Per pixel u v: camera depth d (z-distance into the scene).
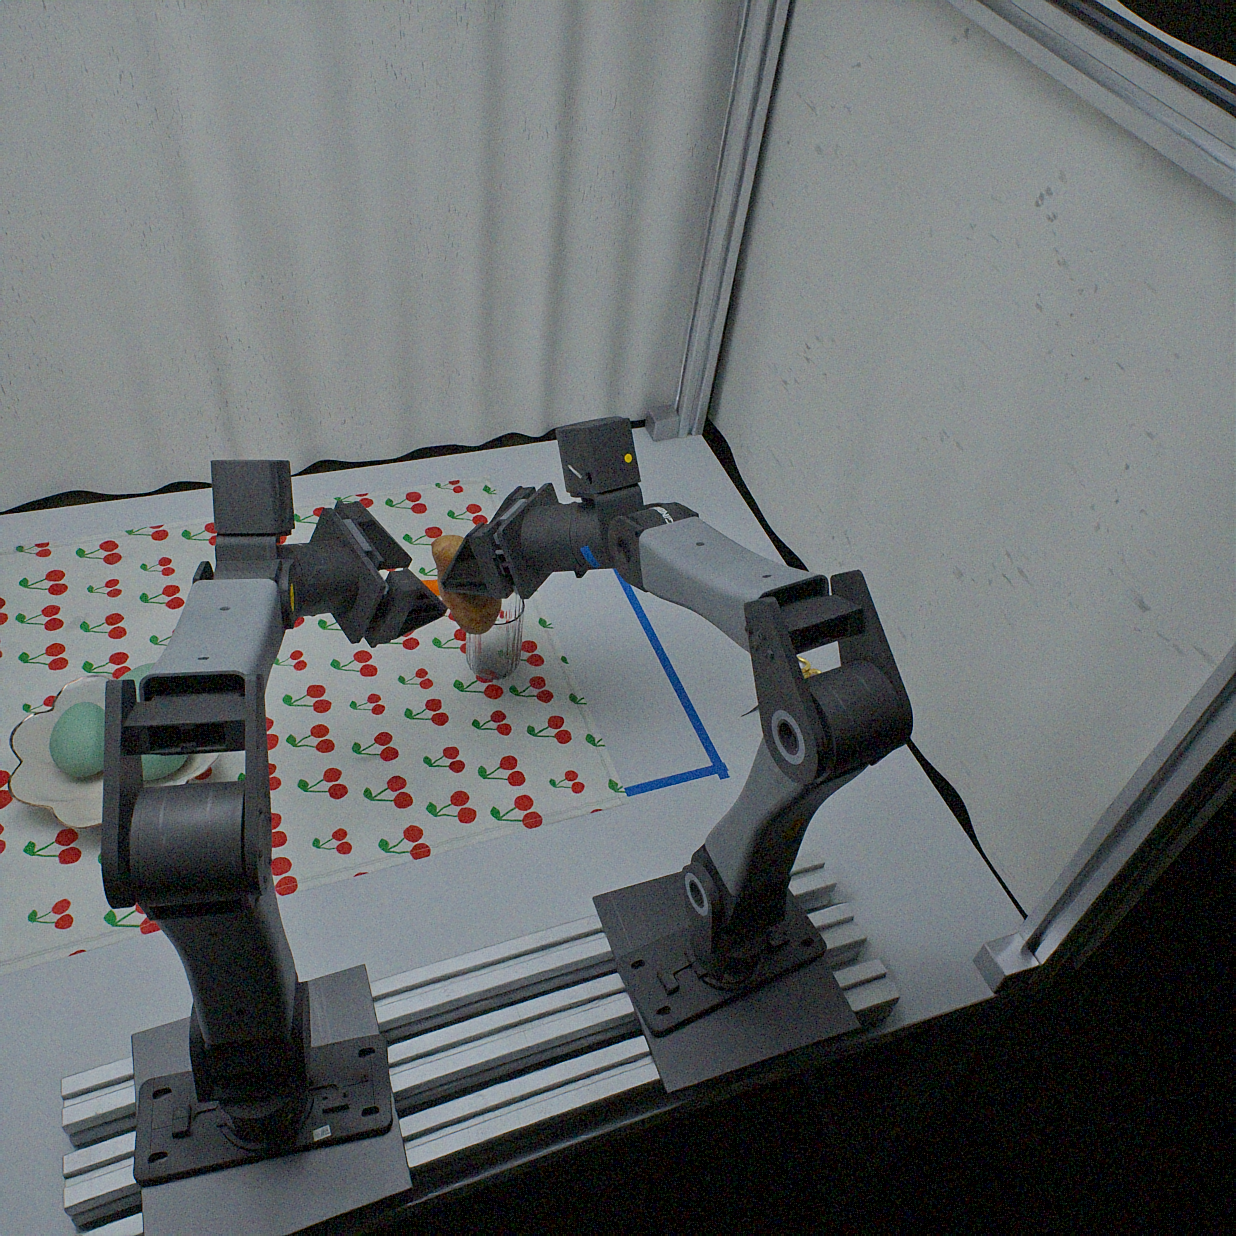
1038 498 1.045
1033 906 1.142
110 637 1.280
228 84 1.154
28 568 1.339
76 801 1.106
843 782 0.787
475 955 1.017
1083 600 0.999
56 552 1.361
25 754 1.117
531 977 1.012
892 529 1.255
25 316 1.259
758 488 1.548
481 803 1.175
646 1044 0.978
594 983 1.010
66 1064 0.965
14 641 1.263
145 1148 0.873
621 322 1.531
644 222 1.439
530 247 1.405
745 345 1.529
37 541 1.371
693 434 1.650
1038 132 0.965
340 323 1.380
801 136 1.286
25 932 1.037
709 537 0.862
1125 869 0.951
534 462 1.574
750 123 1.337
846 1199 1.579
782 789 0.782
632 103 1.319
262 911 0.671
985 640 1.151
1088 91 0.835
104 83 1.121
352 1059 0.930
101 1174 0.880
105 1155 0.883
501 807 1.174
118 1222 0.854
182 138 1.184
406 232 1.334
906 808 1.228
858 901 1.142
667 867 1.146
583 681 1.305
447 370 1.489
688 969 1.016
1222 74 0.802
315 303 1.357
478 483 1.529
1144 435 0.912
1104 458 0.961
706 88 1.332
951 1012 1.078
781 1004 1.009
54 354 1.294
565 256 1.438
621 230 1.428
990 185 1.025
